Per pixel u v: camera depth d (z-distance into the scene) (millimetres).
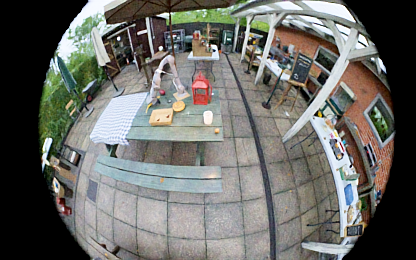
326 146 888
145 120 917
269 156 1590
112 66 2855
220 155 1560
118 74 3412
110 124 845
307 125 2120
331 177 1283
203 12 9638
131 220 805
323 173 1362
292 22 1668
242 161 1525
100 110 1938
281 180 1349
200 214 1052
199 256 682
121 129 824
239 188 1286
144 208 971
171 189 842
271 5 1021
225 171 1422
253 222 999
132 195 1033
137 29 2199
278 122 2063
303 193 1186
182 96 1128
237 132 1829
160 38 3493
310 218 894
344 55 355
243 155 1584
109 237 461
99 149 1305
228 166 1467
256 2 1141
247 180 1356
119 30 1864
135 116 949
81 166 951
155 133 842
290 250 624
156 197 1101
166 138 824
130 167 891
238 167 1466
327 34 1003
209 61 3764
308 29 1651
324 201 1015
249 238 860
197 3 1342
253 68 3781
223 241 843
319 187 1204
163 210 1015
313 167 1458
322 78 1955
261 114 2152
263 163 1592
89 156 1148
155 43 3224
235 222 1007
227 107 2184
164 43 4054
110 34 1776
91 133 726
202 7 1505
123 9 525
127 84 2711
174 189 846
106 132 777
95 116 1790
